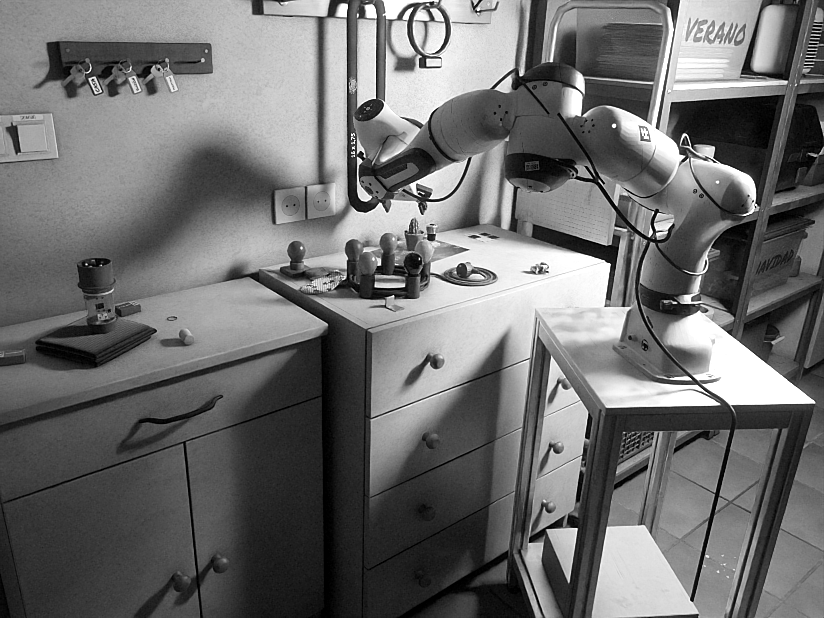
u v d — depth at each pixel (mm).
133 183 1469
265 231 1704
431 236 1928
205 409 1299
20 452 1141
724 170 1228
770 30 2274
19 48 1267
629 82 1848
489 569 1982
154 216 1519
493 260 1822
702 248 1299
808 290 2846
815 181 2693
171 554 1394
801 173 2467
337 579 1721
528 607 1706
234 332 1385
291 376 1447
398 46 1783
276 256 1746
